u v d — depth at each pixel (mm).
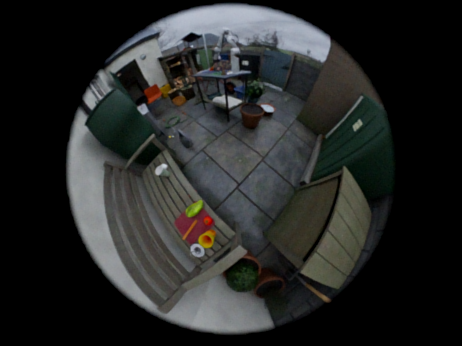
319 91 746
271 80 2052
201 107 1716
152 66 1235
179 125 1522
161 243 375
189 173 1122
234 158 1173
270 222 857
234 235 489
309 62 861
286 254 346
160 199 588
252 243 781
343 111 618
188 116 1615
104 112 186
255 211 917
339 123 650
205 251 447
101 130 224
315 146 1144
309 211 495
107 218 167
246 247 766
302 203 650
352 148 341
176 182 639
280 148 1208
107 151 405
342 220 225
